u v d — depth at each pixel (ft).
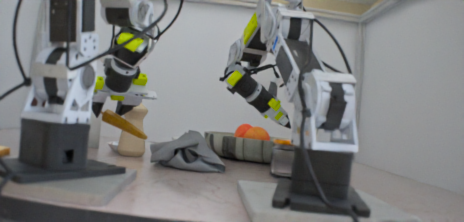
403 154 3.707
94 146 3.470
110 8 2.355
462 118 2.789
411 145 3.568
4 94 1.661
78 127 1.793
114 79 2.645
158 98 4.922
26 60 4.576
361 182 3.006
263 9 2.600
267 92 3.411
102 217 1.437
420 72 3.521
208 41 4.972
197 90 4.954
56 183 1.560
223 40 4.984
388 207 1.788
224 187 2.254
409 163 3.565
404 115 3.773
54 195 1.465
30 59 4.689
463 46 2.835
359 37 4.998
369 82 4.758
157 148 2.956
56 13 1.795
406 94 3.771
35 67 1.750
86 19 1.802
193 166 2.725
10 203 1.413
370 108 4.654
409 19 3.806
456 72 2.920
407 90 3.756
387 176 3.567
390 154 3.992
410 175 3.516
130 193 1.806
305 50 2.304
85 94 1.867
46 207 1.423
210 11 4.979
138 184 2.049
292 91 2.035
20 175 1.448
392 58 4.159
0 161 1.409
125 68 2.620
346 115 1.857
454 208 2.101
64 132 1.719
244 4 4.908
